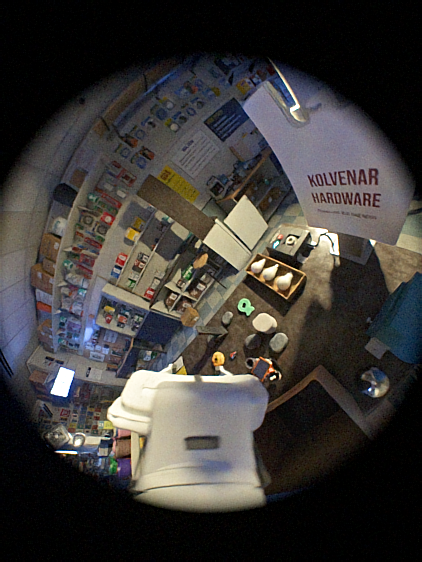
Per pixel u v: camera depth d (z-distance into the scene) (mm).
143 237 1827
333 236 373
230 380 154
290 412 246
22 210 587
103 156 921
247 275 685
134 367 3198
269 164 1465
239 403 54
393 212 94
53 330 1493
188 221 1400
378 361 147
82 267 1507
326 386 124
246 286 656
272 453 141
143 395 104
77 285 1660
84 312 1908
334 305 302
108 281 1908
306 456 97
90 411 2193
